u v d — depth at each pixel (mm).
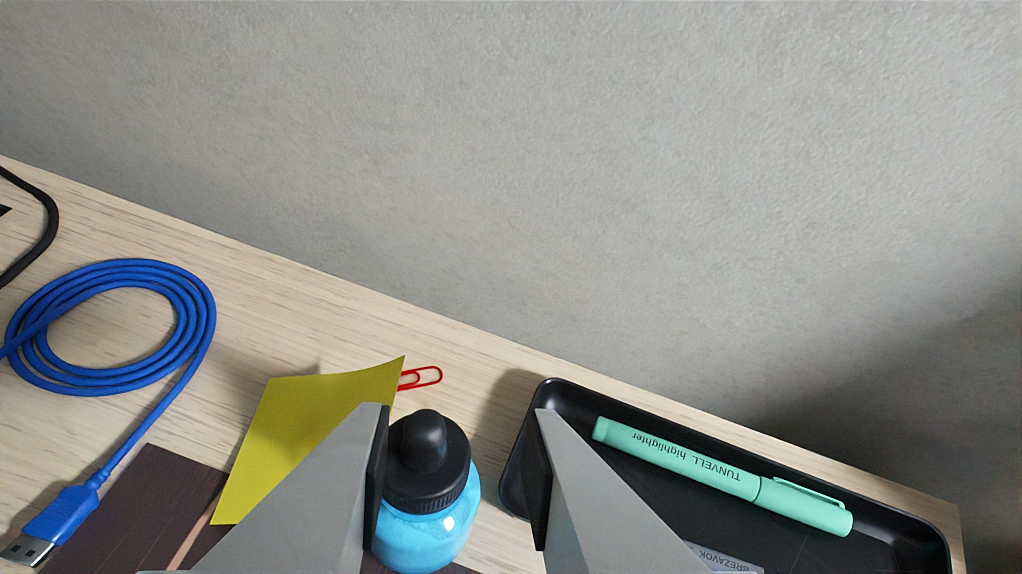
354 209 369
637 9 232
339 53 289
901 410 349
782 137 252
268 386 324
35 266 345
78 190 378
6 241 351
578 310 373
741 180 272
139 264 352
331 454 134
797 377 356
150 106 358
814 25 218
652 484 322
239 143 358
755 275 309
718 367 371
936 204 253
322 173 354
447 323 363
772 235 288
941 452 365
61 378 308
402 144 319
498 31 256
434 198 340
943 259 270
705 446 329
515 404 339
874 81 225
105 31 326
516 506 302
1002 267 265
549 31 249
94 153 410
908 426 357
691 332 356
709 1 223
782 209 276
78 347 322
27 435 295
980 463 362
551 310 381
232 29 299
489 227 344
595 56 251
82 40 337
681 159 273
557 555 129
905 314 299
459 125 298
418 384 338
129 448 293
